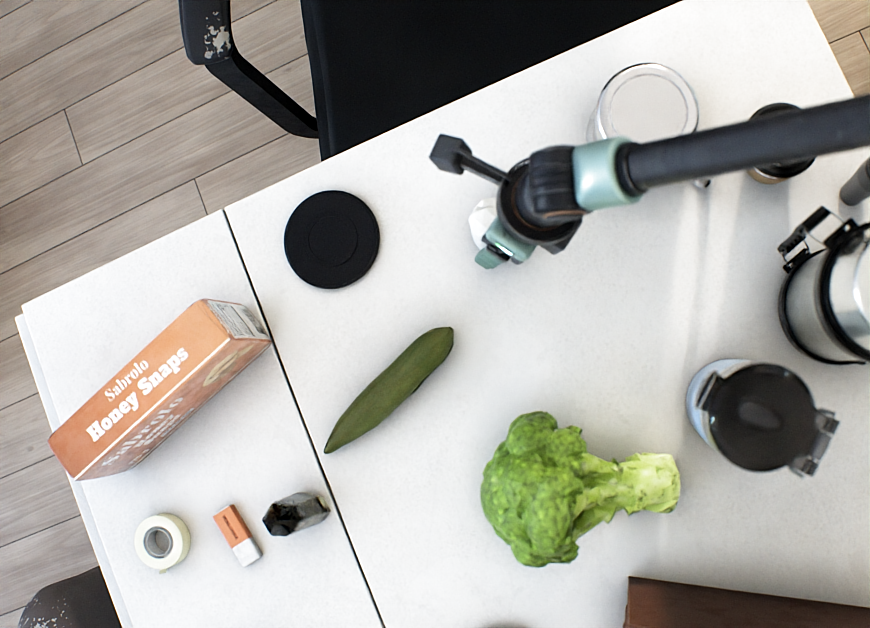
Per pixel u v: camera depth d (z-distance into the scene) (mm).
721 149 609
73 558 1836
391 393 945
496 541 951
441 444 968
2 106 1931
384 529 973
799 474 690
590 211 700
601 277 949
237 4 1845
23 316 1103
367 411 950
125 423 915
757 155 596
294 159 1801
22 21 1936
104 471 959
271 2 1831
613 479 865
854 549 887
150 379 913
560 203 687
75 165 1888
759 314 919
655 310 937
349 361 991
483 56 1239
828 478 896
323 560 982
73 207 1883
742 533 908
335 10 1273
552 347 954
